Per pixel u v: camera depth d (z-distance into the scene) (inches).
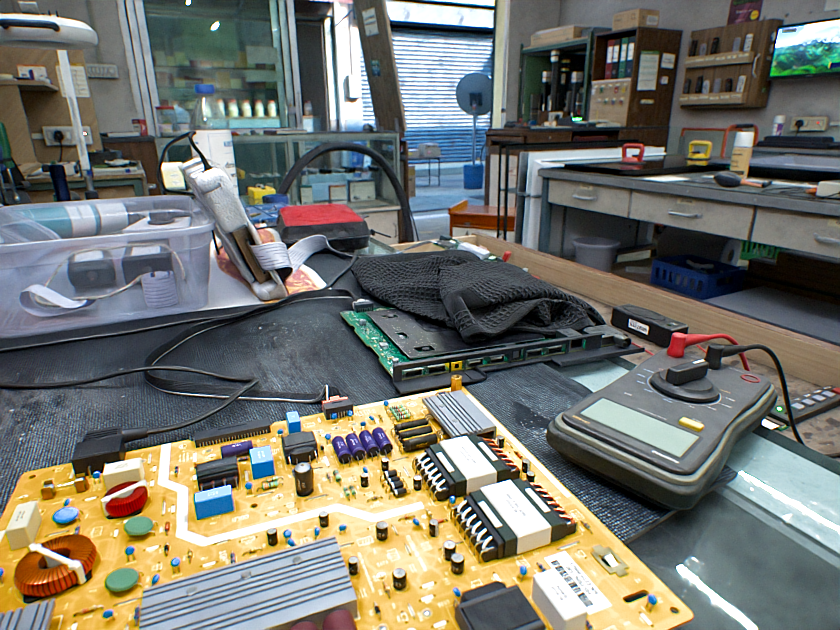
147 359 18.31
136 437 13.88
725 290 91.94
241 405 16.12
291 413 14.59
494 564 10.11
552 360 18.87
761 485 13.30
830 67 136.92
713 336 17.00
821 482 13.39
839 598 10.15
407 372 17.13
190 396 16.67
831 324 76.45
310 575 9.40
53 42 38.37
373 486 12.29
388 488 12.22
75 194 49.67
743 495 12.92
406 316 22.09
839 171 70.46
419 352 18.57
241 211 23.27
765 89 156.28
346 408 15.13
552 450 13.81
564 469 13.07
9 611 8.75
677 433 12.34
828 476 13.61
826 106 145.34
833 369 23.68
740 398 14.19
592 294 36.12
